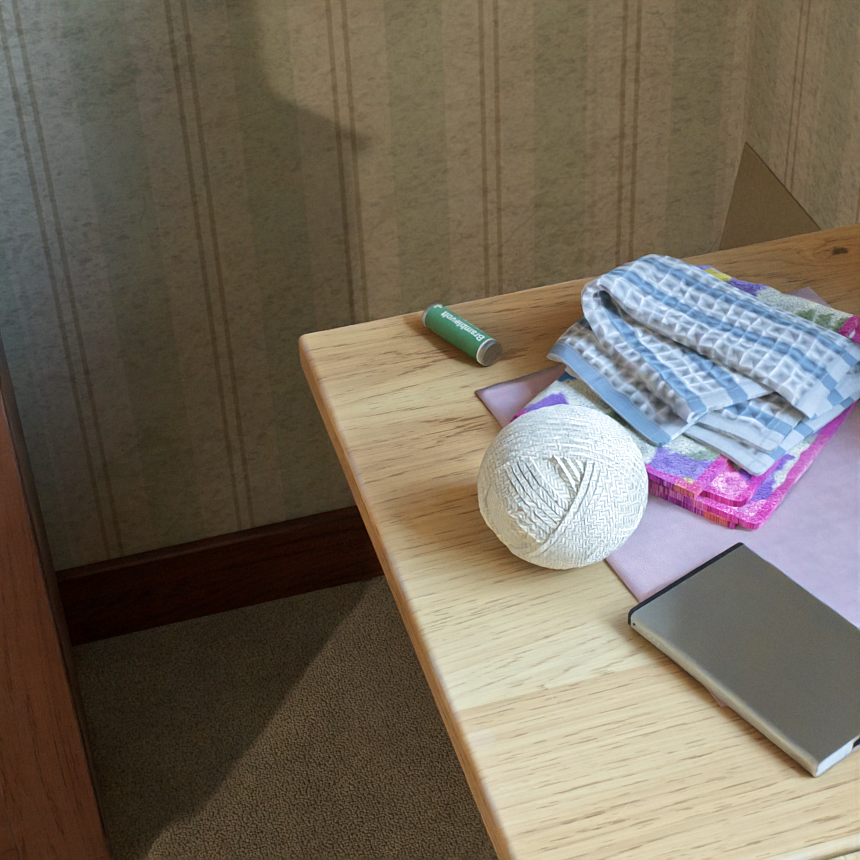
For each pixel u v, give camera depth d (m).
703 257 1.028
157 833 1.687
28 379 1.681
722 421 0.878
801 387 0.878
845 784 0.736
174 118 1.564
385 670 1.834
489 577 0.836
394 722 1.780
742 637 0.786
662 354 0.905
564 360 0.917
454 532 0.860
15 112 1.520
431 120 1.637
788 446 0.871
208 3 1.510
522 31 1.609
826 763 0.737
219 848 1.671
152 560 1.833
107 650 1.870
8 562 1.339
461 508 0.873
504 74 1.630
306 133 1.609
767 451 0.866
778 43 1.610
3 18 1.469
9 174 1.552
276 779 1.731
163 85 1.543
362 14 1.555
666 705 0.772
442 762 1.739
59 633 1.422
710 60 1.682
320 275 1.703
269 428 1.794
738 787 0.736
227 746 1.765
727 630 0.789
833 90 1.525
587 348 0.919
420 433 0.917
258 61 1.554
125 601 1.855
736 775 0.741
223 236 1.648
